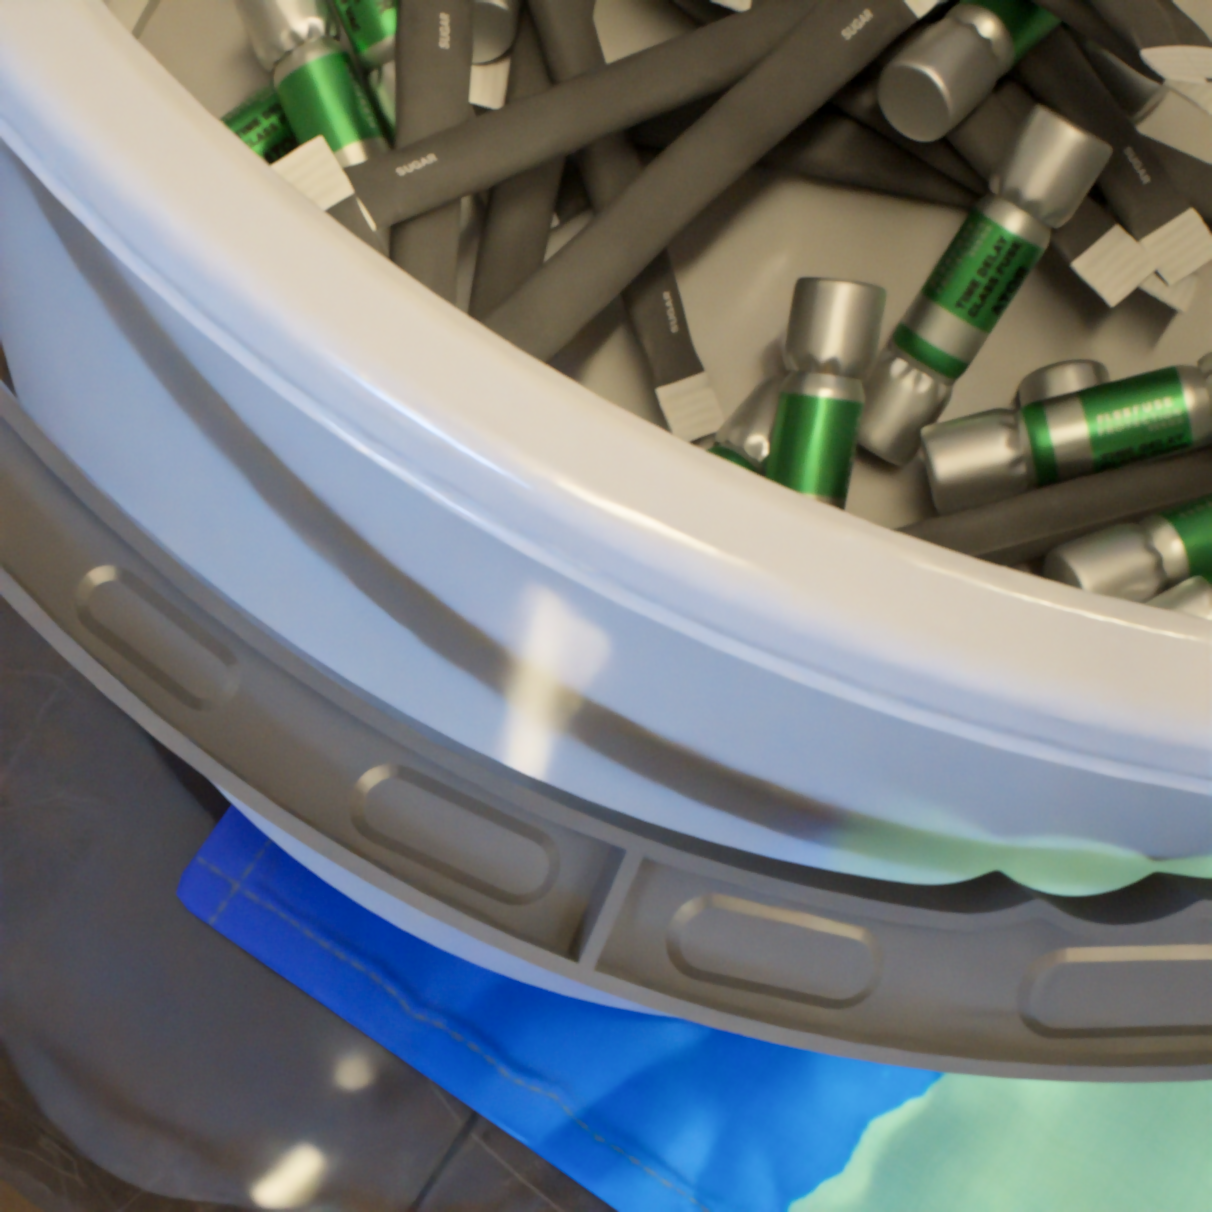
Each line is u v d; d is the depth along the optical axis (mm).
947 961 280
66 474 253
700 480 203
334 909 449
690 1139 443
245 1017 447
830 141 460
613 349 463
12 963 448
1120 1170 444
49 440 252
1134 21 409
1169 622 202
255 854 450
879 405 447
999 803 262
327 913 448
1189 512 435
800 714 250
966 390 463
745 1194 441
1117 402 434
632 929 276
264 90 459
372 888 421
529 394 204
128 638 261
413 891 268
